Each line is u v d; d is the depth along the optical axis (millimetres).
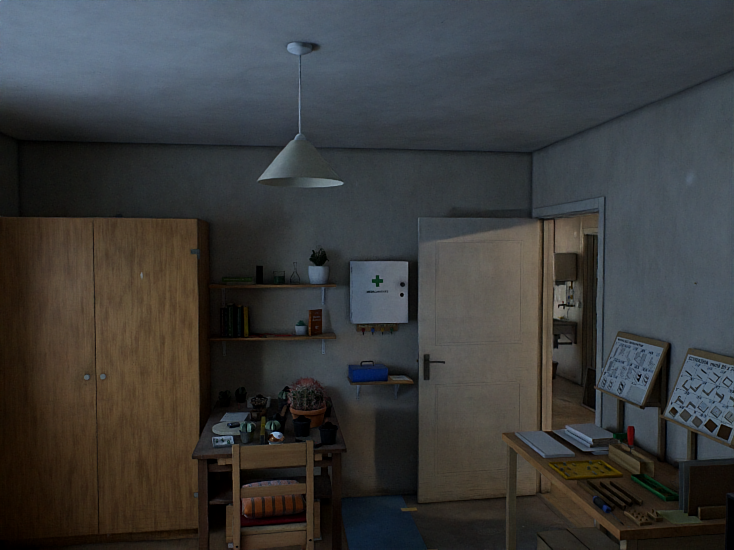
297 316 4454
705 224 2737
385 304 4384
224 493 4009
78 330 3691
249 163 4362
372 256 4512
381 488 4594
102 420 3731
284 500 3088
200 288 3886
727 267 2602
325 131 3845
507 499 3504
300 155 2189
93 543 3812
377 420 4568
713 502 2382
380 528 4043
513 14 1962
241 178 4358
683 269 2890
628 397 3104
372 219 4501
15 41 2212
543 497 4551
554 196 4268
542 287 4579
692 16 1978
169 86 2808
